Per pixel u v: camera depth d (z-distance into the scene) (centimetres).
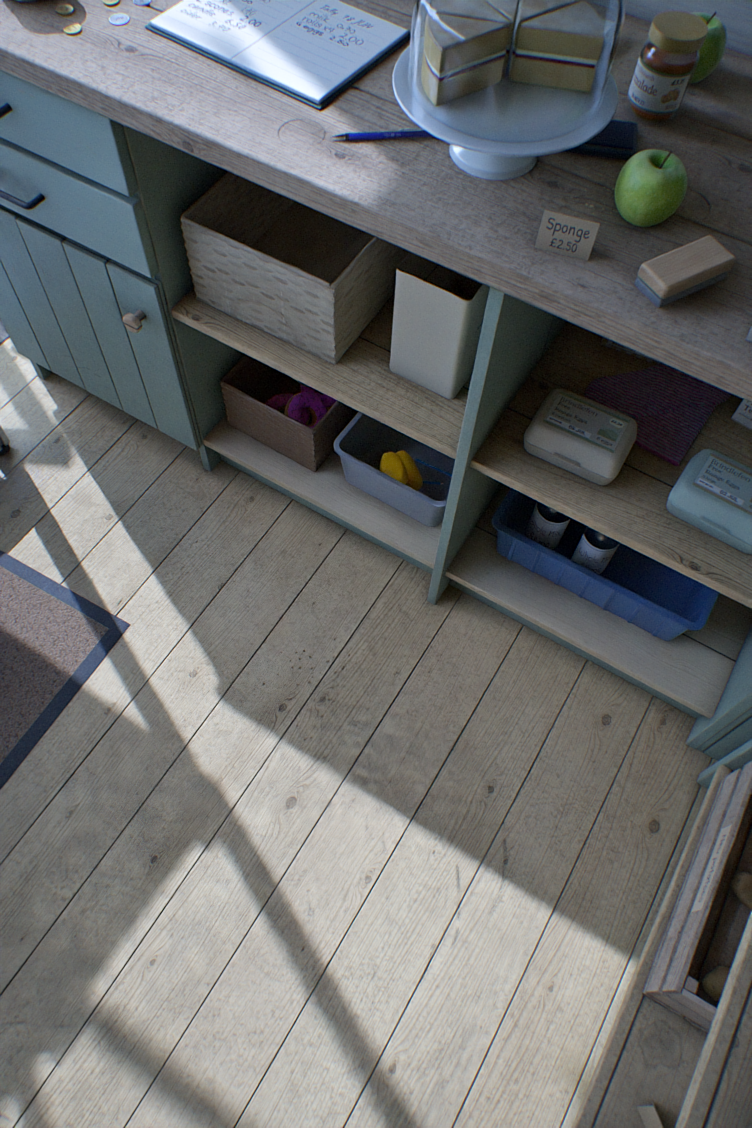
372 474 159.7
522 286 91.2
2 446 184.0
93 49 108.2
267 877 143.3
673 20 96.4
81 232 134.3
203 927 139.1
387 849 146.2
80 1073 128.4
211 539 176.2
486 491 156.7
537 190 96.8
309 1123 126.1
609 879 144.8
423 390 134.6
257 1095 127.7
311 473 171.1
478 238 92.5
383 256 133.3
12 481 181.9
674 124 104.0
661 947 127.0
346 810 149.3
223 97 103.9
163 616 167.0
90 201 126.3
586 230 89.1
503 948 138.9
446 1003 134.6
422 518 163.3
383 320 142.0
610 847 147.5
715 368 85.7
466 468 127.8
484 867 145.2
